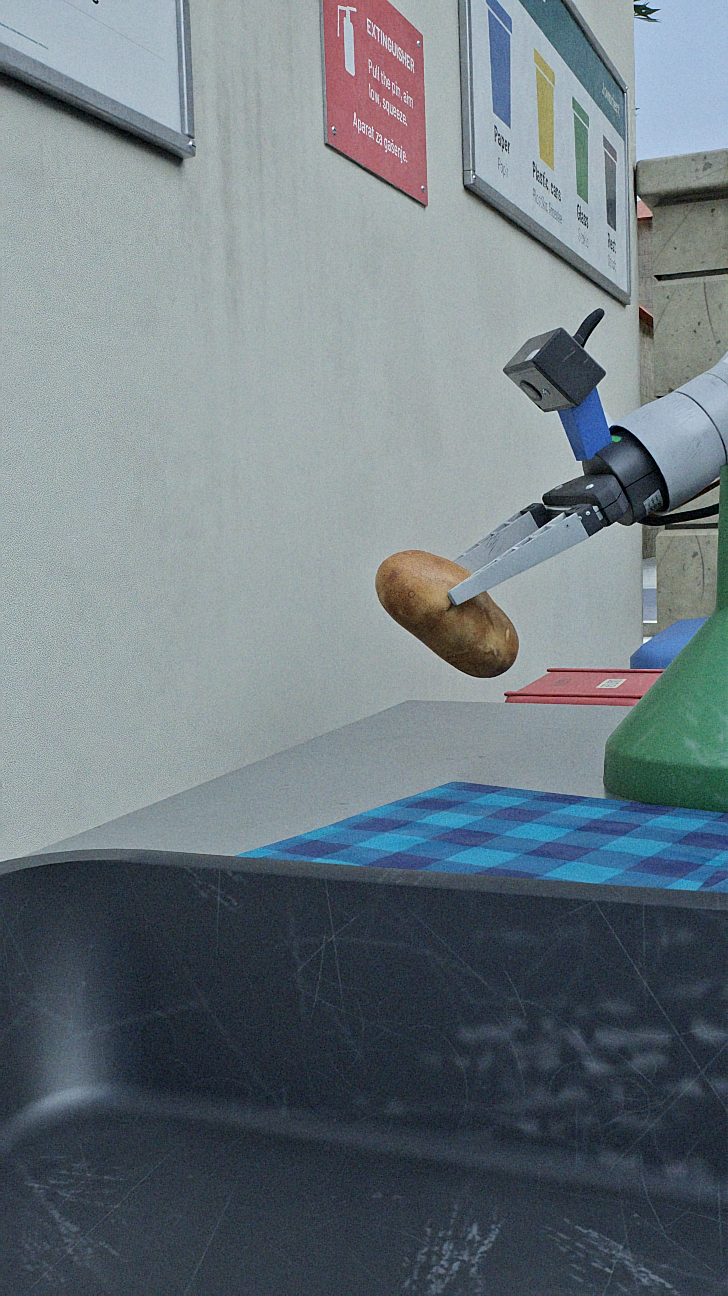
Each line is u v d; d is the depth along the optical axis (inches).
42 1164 12.31
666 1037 11.58
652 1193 11.35
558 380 32.53
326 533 42.08
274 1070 13.02
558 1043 11.94
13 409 27.03
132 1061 13.63
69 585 28.97
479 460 57.50
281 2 38.55
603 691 51.03
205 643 34.75
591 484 33.20
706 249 90.38
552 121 68.32
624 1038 11.72
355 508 44.32
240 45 36.17
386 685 47.21
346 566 43.64
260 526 37.69
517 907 12.18
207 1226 11.12
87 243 29.43
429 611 32.53
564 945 11.98
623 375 87.95
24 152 27.23
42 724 28.09
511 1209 11.23
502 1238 10.77
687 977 11.54
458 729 37.73
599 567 81.23
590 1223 10.95
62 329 28.59
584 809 26.70
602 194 80.16
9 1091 12.99
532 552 32.24
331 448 42.38
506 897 12.23
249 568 37.08
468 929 12.35
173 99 32.39
